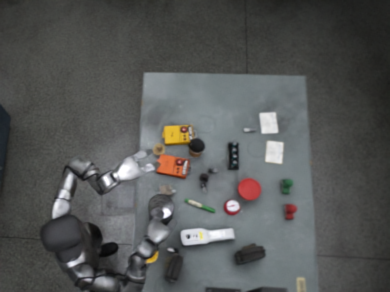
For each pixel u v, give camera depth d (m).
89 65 3.140
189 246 1.829
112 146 2.940
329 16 3.065
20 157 2.985
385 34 2.982
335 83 2.912
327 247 2.612
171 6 3.218
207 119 2.004
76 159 1.705
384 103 2.837
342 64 2.948
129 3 3.262
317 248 2.616
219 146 1.961
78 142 2.974
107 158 2.919
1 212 2.884
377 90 2.868
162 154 1.946
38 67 3.178
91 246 1.685
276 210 1.853
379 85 2.877
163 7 3.222
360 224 2.631
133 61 3.114
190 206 1.895
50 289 2.706
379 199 2.662
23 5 3.355
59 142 2.988
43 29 3.271
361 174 2.718
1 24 3.324
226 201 1.876
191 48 3.098
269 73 2.982
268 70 2.989
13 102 3.114
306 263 1.778
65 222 1.461
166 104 2.047
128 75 3.085
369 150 2.757
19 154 2.992
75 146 2.967
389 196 2.661
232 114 1.999
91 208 2.830
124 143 2.938
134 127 2.964
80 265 1.617
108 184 1.602
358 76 2.911
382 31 2.990
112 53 3.150
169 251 1.848
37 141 3.007
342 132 2.809
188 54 3.086
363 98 2.862
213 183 1.914
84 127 3.002
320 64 2.964
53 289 2.704
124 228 2.771
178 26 3.161
